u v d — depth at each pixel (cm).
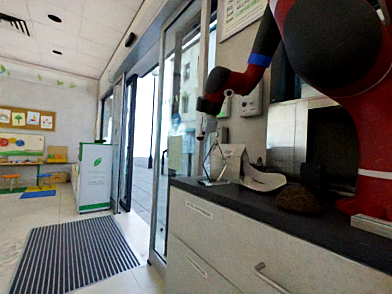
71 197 327.9
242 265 39.6
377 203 33.1
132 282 132.1
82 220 232.2
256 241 37.1
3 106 394.2
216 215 46.9
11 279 129.0
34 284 125.3
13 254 157.5
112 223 228.0
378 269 23.4
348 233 27.0
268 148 70.3
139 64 238.8
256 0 86.6
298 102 62.1
